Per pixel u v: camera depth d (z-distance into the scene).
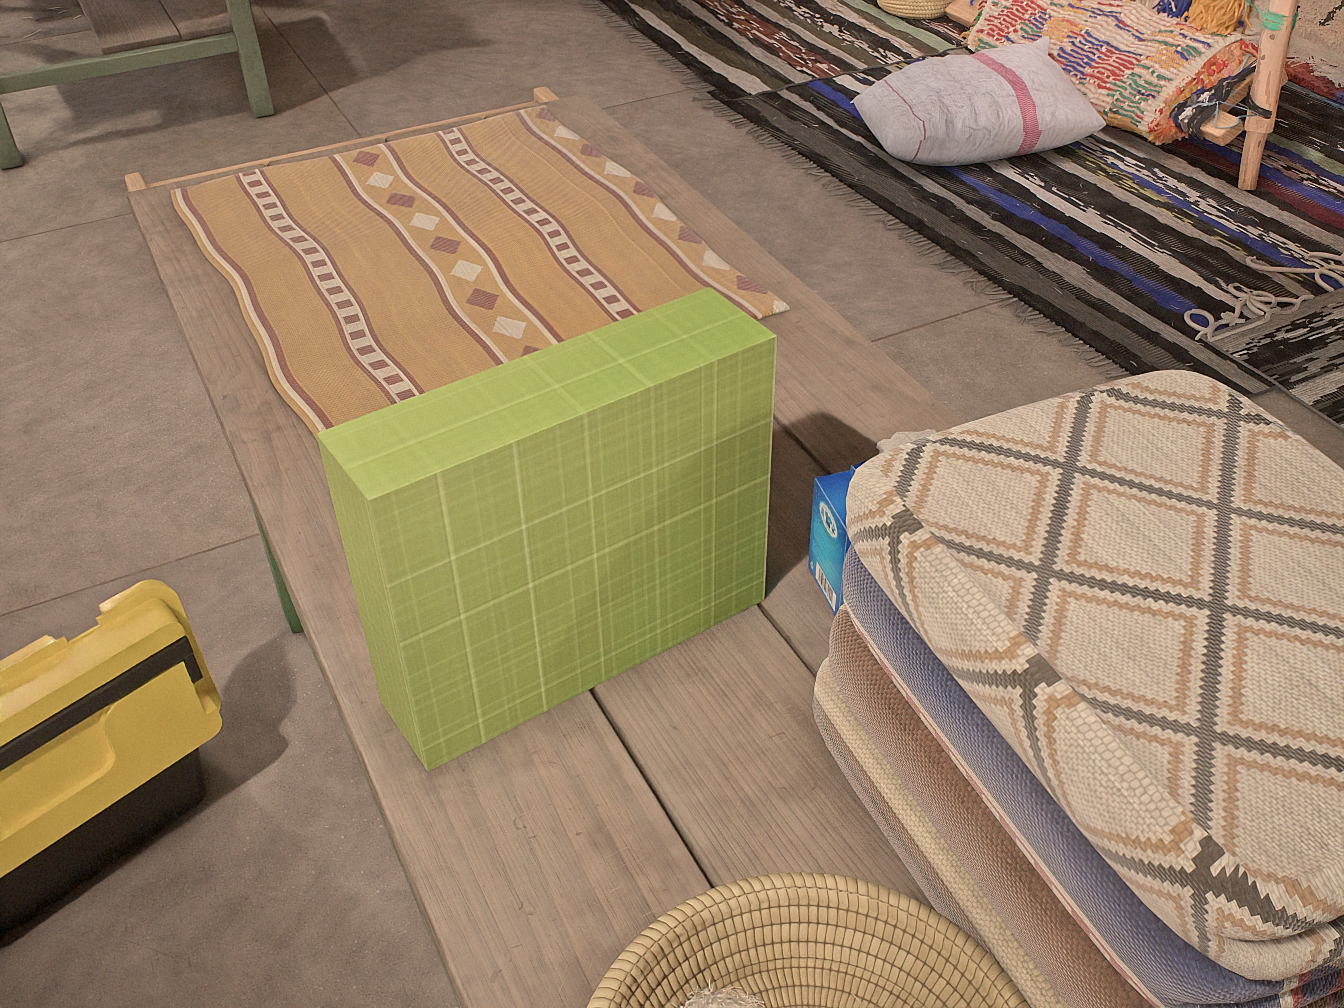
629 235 1.471
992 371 2.519
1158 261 2.820
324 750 1.824
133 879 1.667
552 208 1.523
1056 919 0.684
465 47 3.819
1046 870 0.667
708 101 3.498
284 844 1.705
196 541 2.165
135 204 1.548
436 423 0.792
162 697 1.495
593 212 1.515
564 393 0.814
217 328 1.337
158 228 1.502
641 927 0.806
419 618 0.812
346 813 1.742
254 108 3.432
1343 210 2.987
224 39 3.306
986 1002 0.723
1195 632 0.676
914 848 0.798
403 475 0.753
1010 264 2.817
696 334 0.864
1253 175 3.044
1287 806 0.591
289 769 1.799
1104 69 3.246
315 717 1.870
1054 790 0.637
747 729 0.926
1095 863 0.640
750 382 0.872
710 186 3.125
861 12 3.990
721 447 0.892
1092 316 2.655
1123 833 0.596
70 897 1.648
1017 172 3.154
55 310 2.726
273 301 1.368
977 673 0.677
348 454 0.769
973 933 0.753
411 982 1.554
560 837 0.857
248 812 1.744
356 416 1.210
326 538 1.087
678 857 0.845
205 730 1.561
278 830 1.722
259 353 1.301
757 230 2.956
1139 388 0.841
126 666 1.443
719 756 0.907
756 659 0.977
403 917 1.621
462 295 1.376
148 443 2.371
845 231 2.949
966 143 3.095
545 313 1.347
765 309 1.345
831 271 2.814
